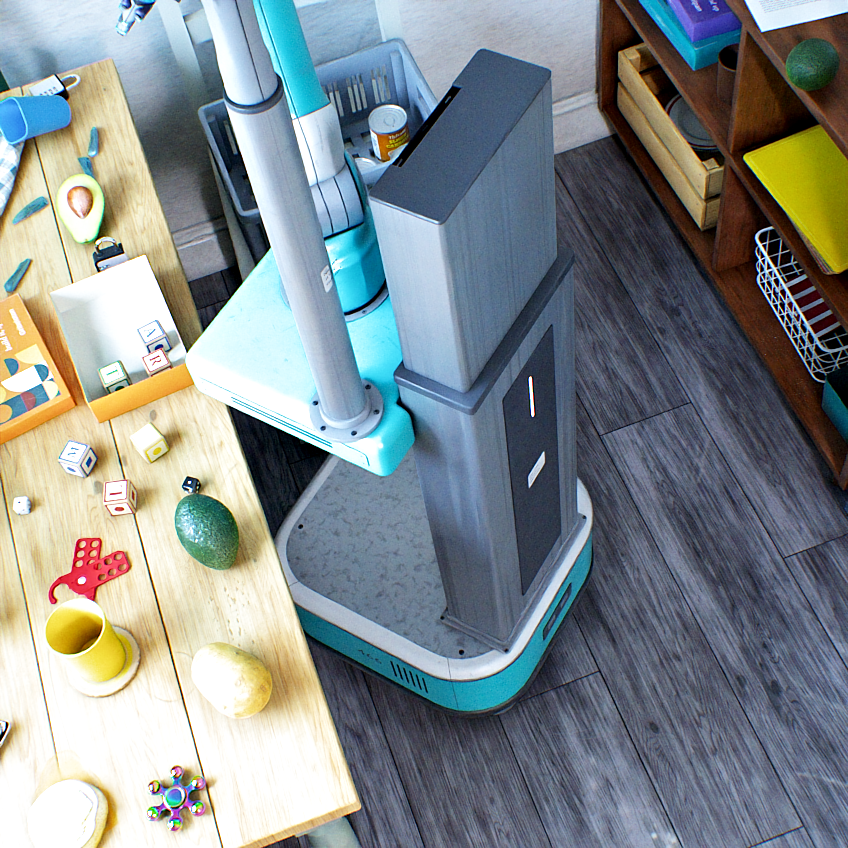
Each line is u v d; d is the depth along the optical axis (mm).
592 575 2336
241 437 2587
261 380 1568
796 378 2356
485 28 2560
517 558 1874
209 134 2181
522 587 1961
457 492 1648
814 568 2293
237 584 1577
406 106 2355
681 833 2077
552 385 1677
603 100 2764
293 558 2148
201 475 1668
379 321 1595
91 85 2094
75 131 2041
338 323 1362
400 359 1561
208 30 2235
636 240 2737
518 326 1496
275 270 1659
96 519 1651
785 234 2125
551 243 1507
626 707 2198
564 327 1631
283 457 2550
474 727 2211
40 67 2287
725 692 2192
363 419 1509
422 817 2139
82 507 1663
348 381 1443
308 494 2212
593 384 2556
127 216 1929
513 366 1515
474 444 1514
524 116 1286
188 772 1457
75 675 1530
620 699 2207
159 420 1722
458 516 1709
